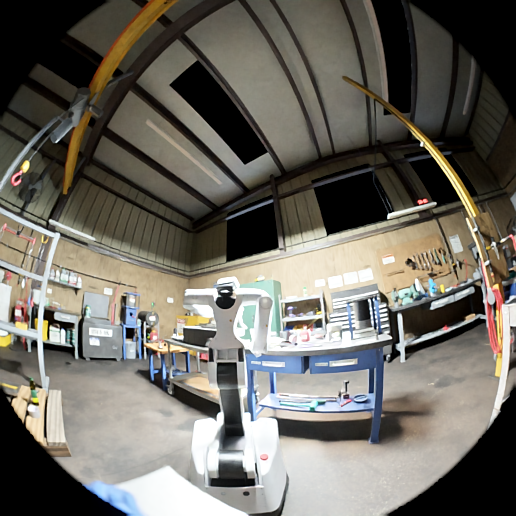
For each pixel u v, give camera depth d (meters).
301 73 2.132
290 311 3.169
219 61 1.800
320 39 1.315
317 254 3.462
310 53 1.659
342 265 3.115
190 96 2.377
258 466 0.322
